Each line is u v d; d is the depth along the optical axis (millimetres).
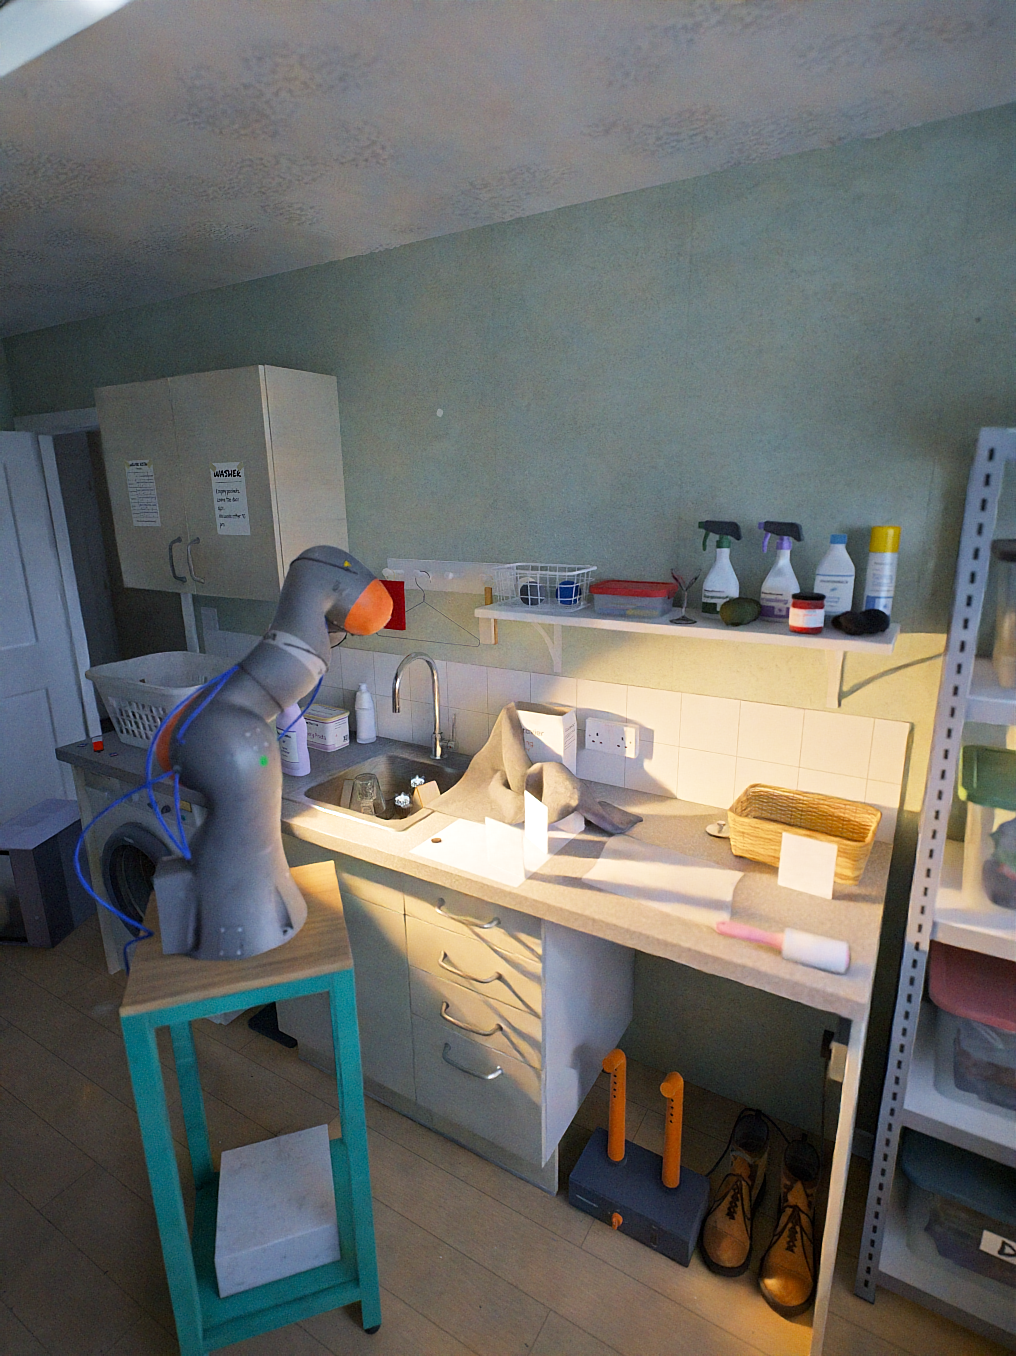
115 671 2501
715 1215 1691
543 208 1752
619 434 1802
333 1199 1541
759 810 1773
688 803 1914
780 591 1583
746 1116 1802
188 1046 1594
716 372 1652
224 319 2407
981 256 1364
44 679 3325
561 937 1640
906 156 1388
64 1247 1700
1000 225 1340
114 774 2241
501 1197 1802
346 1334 1516
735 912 1425
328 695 2552
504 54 1125
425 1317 1544
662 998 2120
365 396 2180
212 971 1265
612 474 1835
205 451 2160
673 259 1645
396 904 1765
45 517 3291
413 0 997
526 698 2120
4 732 3202
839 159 1443
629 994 2133
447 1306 1564
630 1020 2172
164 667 2649
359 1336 1512
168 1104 2092
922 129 1366
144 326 2619
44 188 1589
